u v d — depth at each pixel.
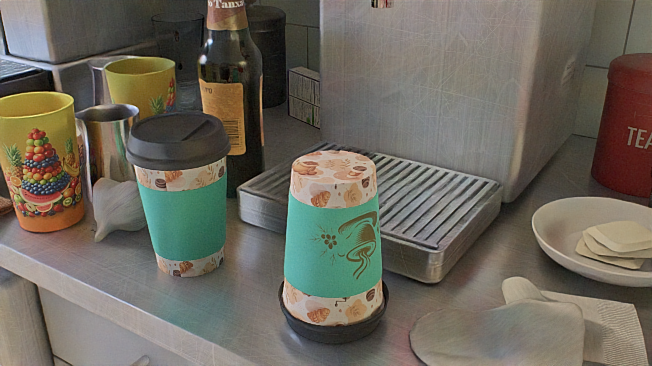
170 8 1.016
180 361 0.613
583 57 0.810
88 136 0.687
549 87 0.697
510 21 0.616
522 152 0.667
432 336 0.507
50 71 0.874
